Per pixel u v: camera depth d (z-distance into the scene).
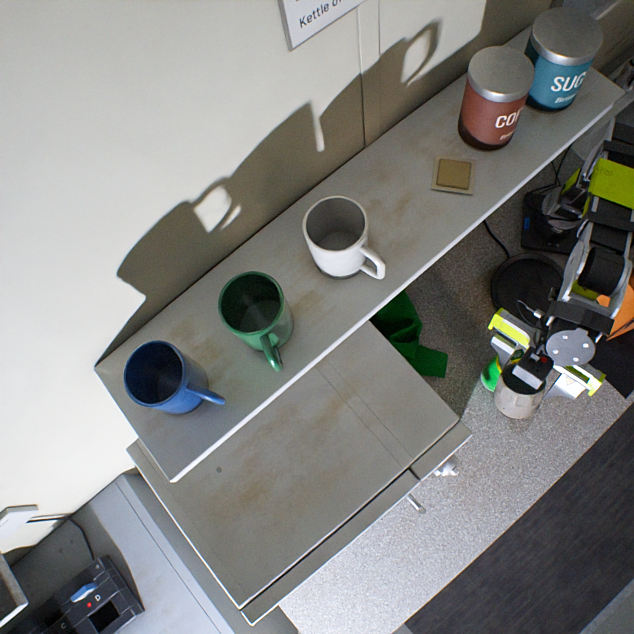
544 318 0.715
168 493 0.812
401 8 0.560
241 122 0.538
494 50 0.630
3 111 0.347
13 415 0.651
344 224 0.692
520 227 1.163
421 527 0.999
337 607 0.971
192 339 0.697
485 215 0.707
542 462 1.007
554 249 1.122
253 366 0.676
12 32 0.310
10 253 0.452
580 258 0.614
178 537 1.122
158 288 0.673
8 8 0.298
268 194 0.683
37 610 0.996
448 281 1.145
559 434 1.019
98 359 0.700
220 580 0.763
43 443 0.766
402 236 0.706
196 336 0.698
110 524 1.083
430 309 1.131
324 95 0.597
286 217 0.735
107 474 1.062
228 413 0.661
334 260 0.628
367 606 0.966
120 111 0.421
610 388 1.033
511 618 1.695
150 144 0.474
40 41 0.328
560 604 1.687
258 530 0.779
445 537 0.988
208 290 0.716
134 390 0.602
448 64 0.730
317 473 0.795
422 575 0.971
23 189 0.411
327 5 0.479
